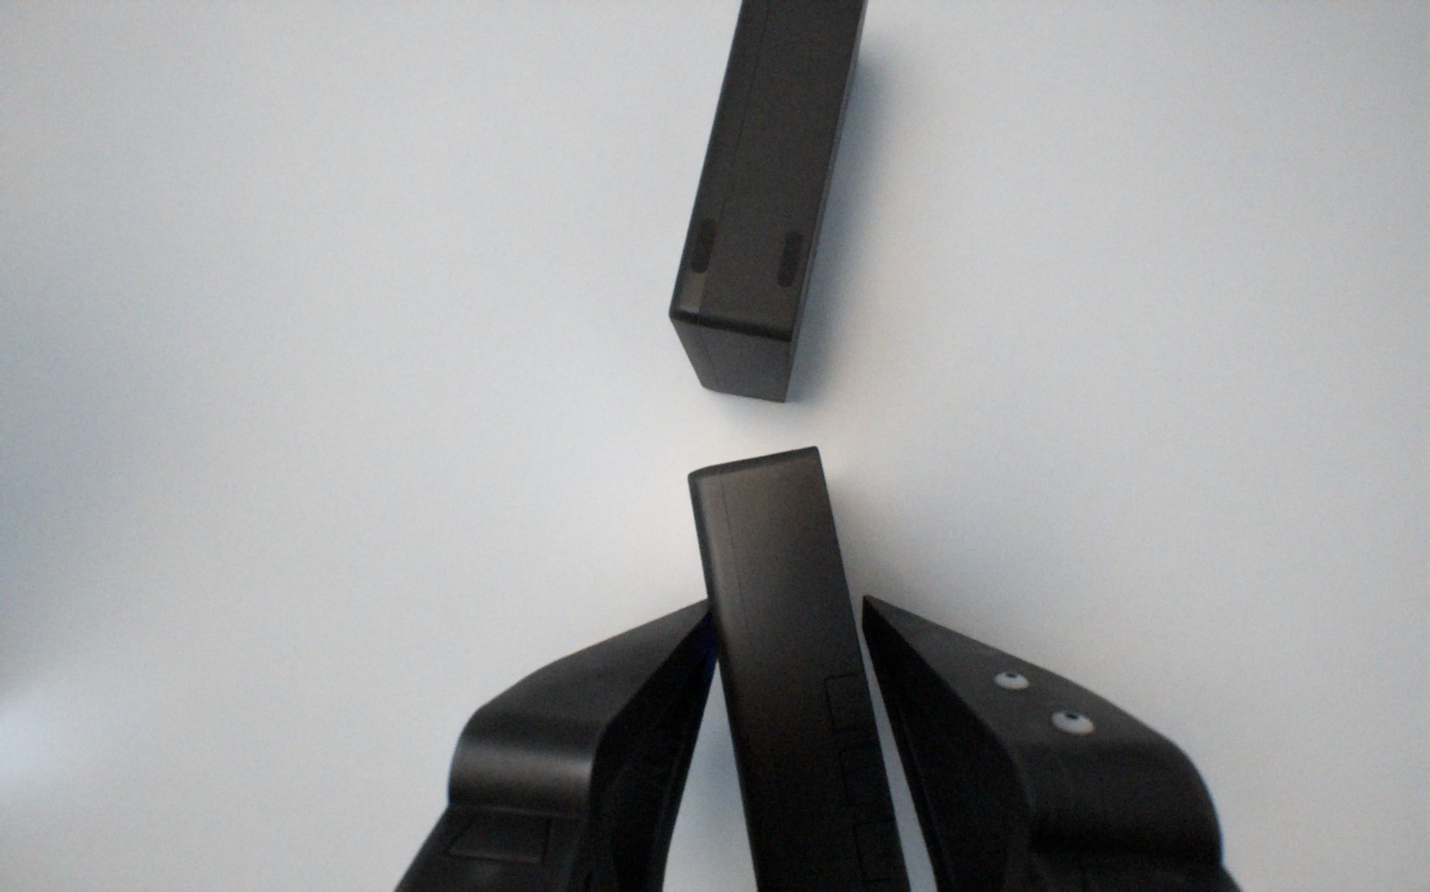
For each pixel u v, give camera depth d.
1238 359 0.172
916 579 0.178
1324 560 0.161
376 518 0.213
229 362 0.233
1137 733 0.064
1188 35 0.187
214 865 0.205
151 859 0.209
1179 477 0.170
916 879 0.168
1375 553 0.159
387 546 0.210
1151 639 0.166
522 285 0.215
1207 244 0.177
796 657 0.115
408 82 0.237
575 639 0.194
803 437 0.190
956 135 0.195
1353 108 0.176
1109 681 0.166
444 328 0.219
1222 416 0.170
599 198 0.215
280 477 0.222
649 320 0.205
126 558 0.229
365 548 0.212
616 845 0.092
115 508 0.233
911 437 0.184
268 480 0.223
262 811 0.205
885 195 0.197
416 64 0.238
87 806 0.217
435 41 0.237
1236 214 0.177
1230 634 0.163
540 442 0.206
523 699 0.077
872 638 0.128
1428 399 0.162
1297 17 0.182
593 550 0.197
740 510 0.120
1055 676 0.082
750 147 0.132
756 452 0.192
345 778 0.201
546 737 0.069
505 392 0.211
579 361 0.207
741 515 0.120
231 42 0.256
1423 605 0.156
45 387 0.248
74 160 0.263
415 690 0.201
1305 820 0.154
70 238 0.257
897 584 0.179
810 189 0.129
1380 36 0.177
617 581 0.194
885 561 0.181
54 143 0.267
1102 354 0.178
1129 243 0.181
